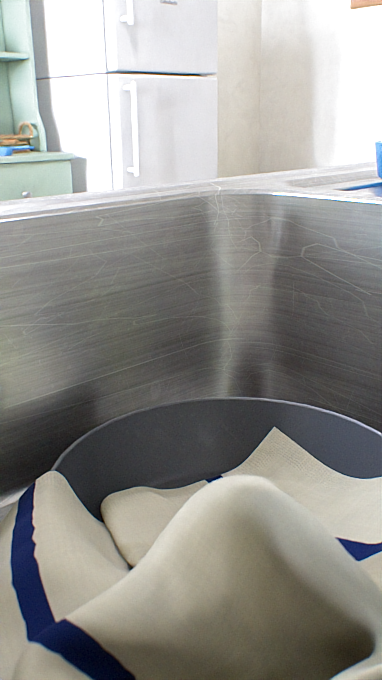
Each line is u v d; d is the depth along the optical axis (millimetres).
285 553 248
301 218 478
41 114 2841
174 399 500
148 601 215
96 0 2410
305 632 254
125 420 417
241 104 3797
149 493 384
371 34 3303
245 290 513
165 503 382
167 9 2527
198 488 407
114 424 411
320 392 493
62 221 408
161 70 2574
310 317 488
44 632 215
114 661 212
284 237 492
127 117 2512
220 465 434
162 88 2596
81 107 2626
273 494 242
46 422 423
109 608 214
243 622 230
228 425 438
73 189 2801
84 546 293
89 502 373
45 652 210
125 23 2412
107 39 2417
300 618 253
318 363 490
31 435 417
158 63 2555
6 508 402
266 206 495
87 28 2484
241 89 3770
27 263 396
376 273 442
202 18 2655
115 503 370
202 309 505
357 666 211
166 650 211
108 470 397
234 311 517
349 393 474
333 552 222
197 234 489
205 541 237
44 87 2778
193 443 434
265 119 3903
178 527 239
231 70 3683
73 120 2685
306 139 3728
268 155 3950
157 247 464
